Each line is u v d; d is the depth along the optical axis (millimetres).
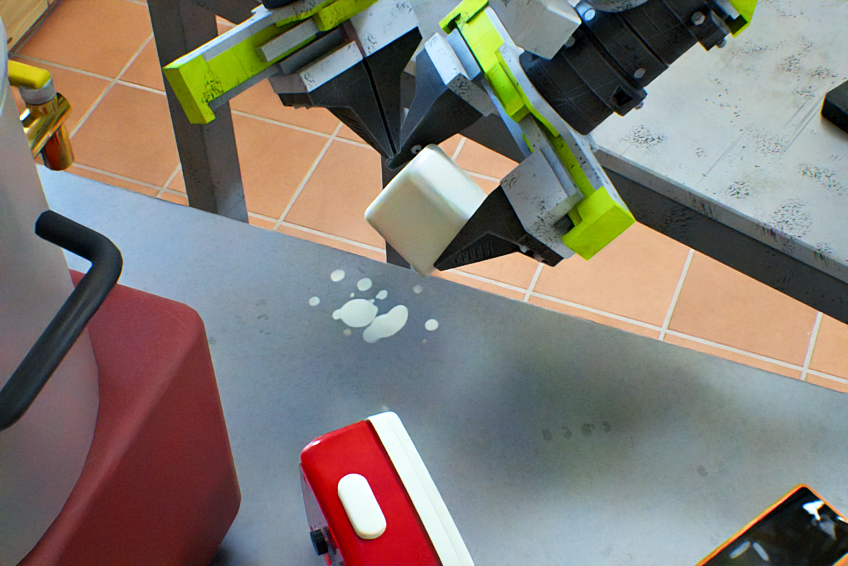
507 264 2040
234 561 708
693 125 897
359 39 733
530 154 731
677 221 887
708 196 855
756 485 732
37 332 479
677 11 689
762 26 961
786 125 895
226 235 858
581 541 712
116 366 572
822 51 943
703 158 877
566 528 717
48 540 522
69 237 450
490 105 790
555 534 715
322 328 808
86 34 2408
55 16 2443
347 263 840
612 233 693
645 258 2042
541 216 691
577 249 693
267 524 722
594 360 788
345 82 734
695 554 706
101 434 551
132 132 2242
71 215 871
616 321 1965
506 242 731
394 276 833
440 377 783
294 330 807
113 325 586
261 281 832
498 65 730
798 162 873
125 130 2246
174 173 2180
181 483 619
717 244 878
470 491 733
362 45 734
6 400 406
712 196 855
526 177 706
